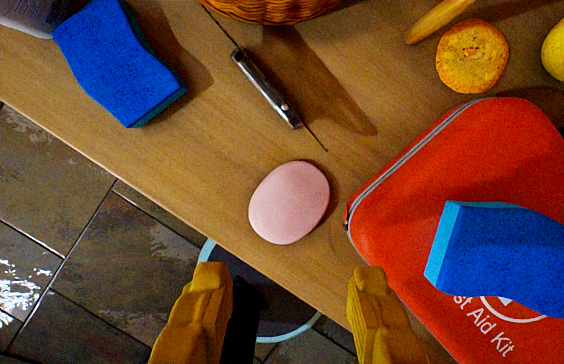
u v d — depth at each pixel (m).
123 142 0.307
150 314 1.151
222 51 0.296
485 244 0.219
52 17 0.267
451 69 0.299
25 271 1.112
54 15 0.268
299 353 1.196
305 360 1.202
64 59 0.293
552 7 0.299
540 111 0.239
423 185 0.240
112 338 1.162
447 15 0.224
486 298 0.255
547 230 0.219
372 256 0.249
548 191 0.245
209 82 0.300
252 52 0.297
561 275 0.225
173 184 0.315
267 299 0.938
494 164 0.240
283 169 0.302
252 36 0.295
